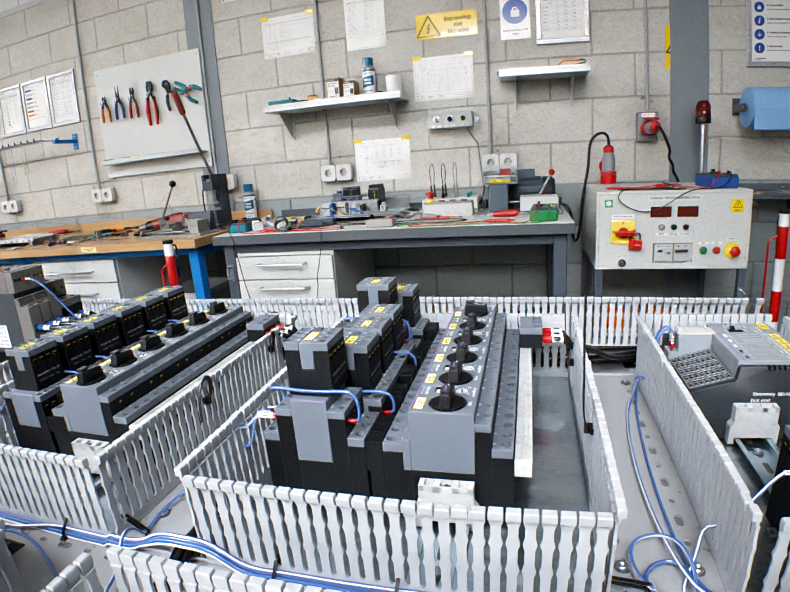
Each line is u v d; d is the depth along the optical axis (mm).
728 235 1800
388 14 2432
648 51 2199
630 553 319
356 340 438
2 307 667
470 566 340
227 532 338
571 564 332
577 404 508
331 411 385
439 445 370
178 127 2854
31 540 374
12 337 678
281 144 2754
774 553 248
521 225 1870
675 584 301
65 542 377
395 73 2506
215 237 2194
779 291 1869
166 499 431
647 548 335
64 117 3042
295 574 329
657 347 485
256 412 441
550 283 2529
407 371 490
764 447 433
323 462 400
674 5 2108
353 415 403
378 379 455
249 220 2344
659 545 336
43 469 373
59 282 752
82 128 3036
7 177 3299
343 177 2675
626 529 356
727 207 1774
